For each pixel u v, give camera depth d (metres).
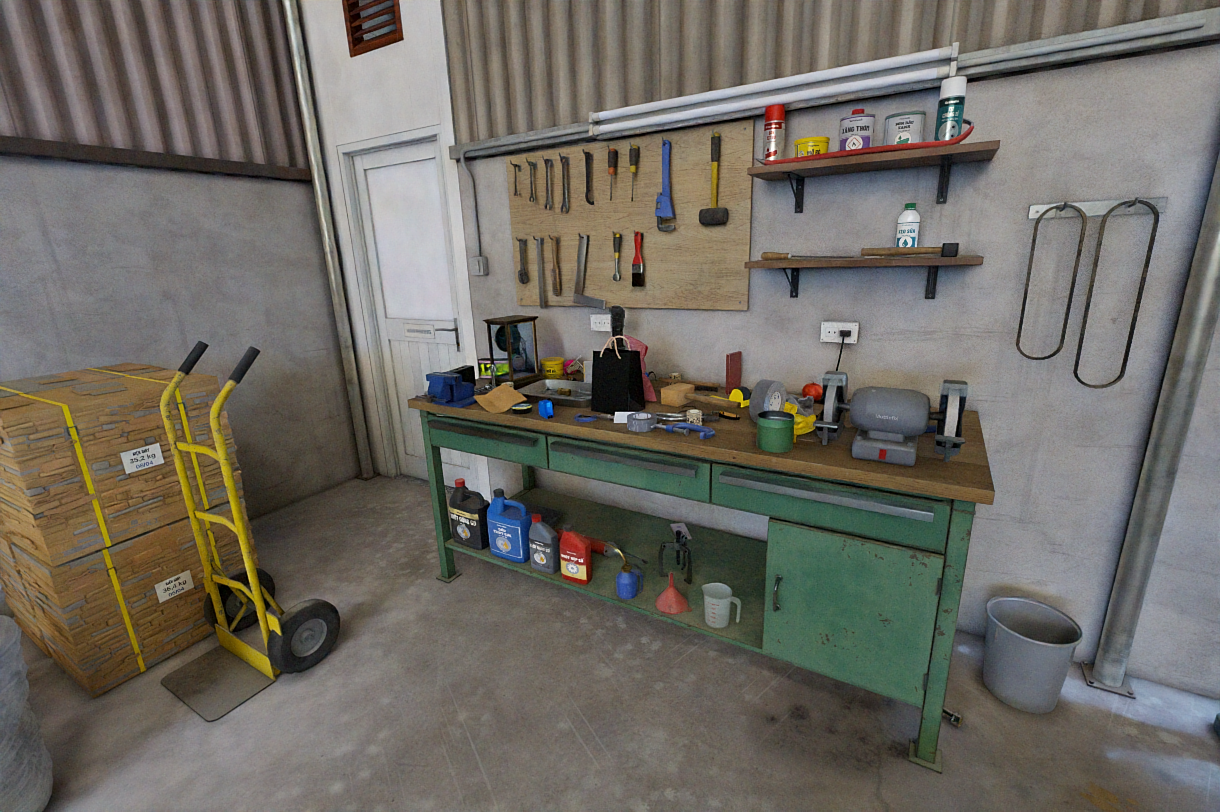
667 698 1.757
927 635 1.406
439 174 2.828
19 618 2.163
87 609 1.797
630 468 1.772
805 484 1.485
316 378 3.330
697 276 2.173
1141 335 1.561
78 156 2.282
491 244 2.695
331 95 3.007
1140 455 1.627
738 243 2.058
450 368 3.172
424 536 2.835
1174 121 1.425
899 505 1.352
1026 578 1.862
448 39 2.527
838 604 1.509
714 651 1.954
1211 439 1.540
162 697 1.836
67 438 1.709
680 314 2.272
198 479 2.042
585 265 2.426
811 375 2.061
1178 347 1.470
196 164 2.642
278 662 1.829
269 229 3.007
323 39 2.932
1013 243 1.657
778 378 2.128
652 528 2.450
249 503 3.069
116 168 2.428
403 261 3.154
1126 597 1.655
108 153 2.362
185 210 2.665
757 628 1.785
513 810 1.420
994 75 1.585
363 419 3.536
